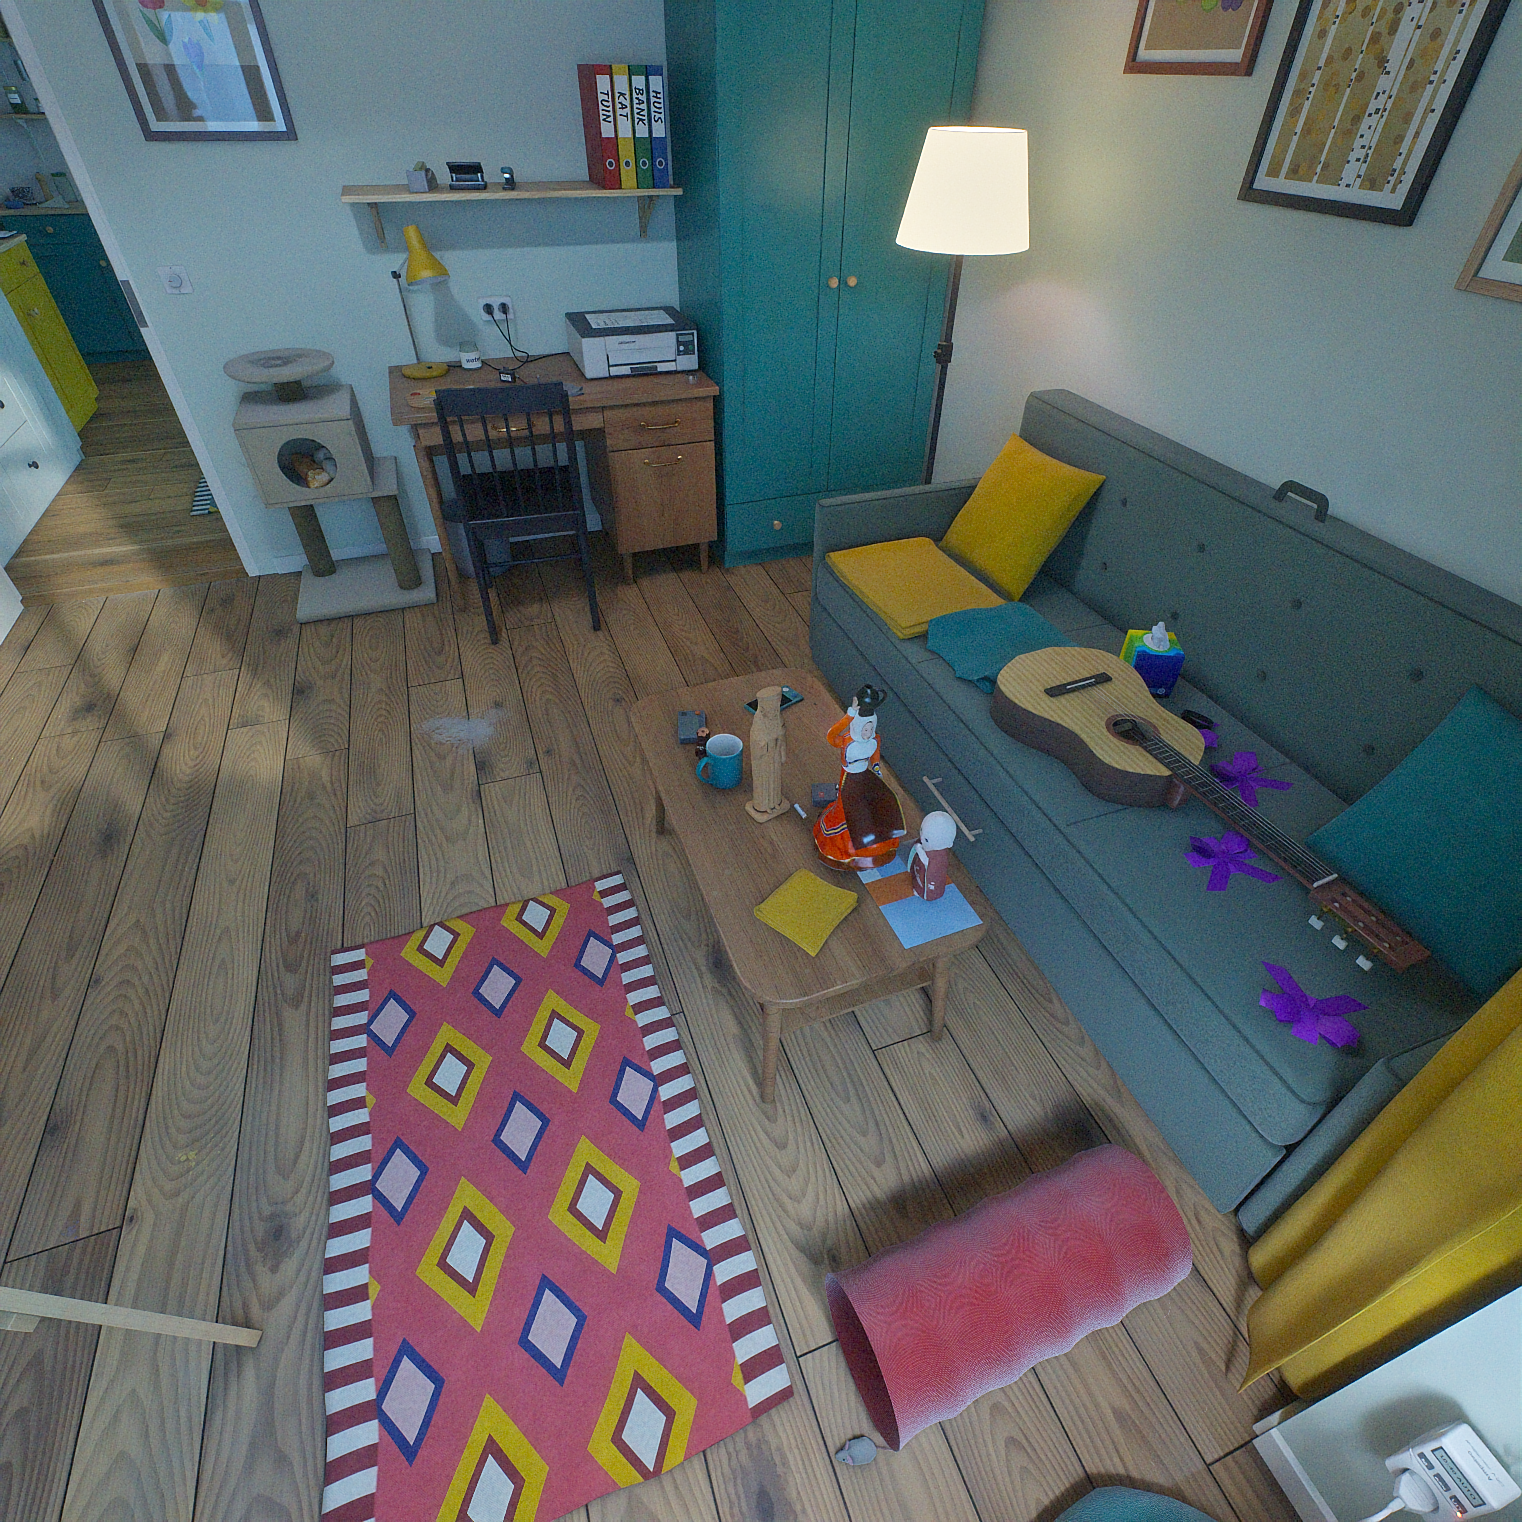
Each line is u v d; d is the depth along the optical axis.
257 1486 1.223
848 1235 1.498
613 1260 1.456
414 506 3.413
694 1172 1.569
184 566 3.416
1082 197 2.389
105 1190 1.538
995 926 2.044
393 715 2.663
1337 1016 1.339
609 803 2.362
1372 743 1.709
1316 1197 1.221
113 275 5.354
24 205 5.185
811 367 3.052
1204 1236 1.506
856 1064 1.755
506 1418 1.284
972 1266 1.251
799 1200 1.543
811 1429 1.284
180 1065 1.731
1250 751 1.894
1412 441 1.703
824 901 1.541
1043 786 1.790
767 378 3.020
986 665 2.119
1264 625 1.890
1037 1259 1.260
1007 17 2.514
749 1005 1.862
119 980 1.887
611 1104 1.673
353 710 2.680
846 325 2.994
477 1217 1.506
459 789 2.398
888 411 3.268
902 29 2.510
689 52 2.579
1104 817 1.719
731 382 2.976
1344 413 1.821
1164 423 2.288
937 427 2.698
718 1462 1.252
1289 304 1.884
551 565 3.472
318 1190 1.544
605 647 2.992
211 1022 1.809
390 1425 1.273
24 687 2.750
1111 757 1.719
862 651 2.432
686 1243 1.477
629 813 2.332
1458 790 1.422
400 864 2.172
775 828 1.699
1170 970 1.462
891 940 1.485
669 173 3.011
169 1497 1.212
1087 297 2.454
